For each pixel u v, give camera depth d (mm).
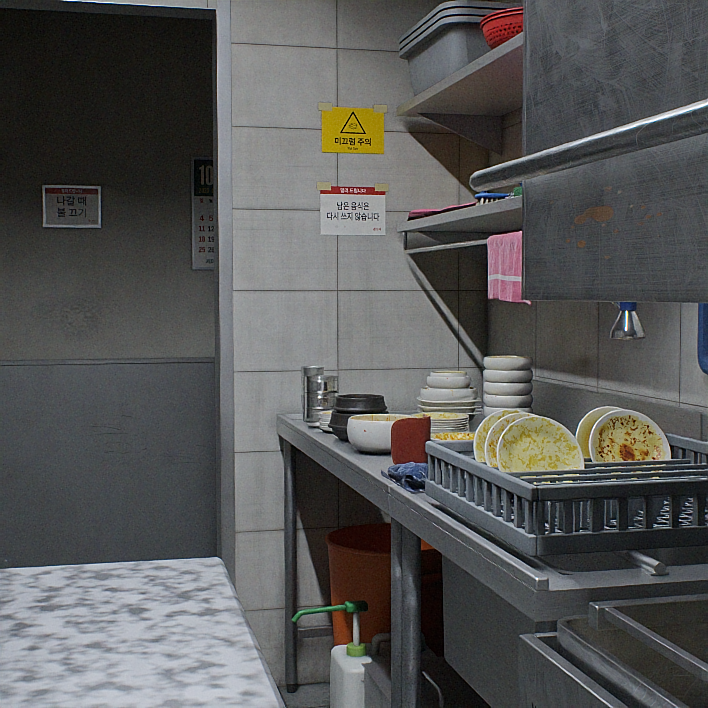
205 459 4712
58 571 1065
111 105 4539
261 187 3382
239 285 3383
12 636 863
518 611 1697
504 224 3063
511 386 2998
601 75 1172
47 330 4529
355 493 3507
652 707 1147
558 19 1276
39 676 773
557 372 3052
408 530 2104
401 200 3489
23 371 4516
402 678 2132
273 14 3361
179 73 4597
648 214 1079
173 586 1010
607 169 1162
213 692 741
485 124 3413
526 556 1638
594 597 1465
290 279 3419
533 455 1913
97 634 868
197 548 4725
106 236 4564
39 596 977
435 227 3196
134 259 4596
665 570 1527
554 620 1471
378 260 3482
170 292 4638
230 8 3328
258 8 3350
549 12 1300
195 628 883
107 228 4563
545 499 1560
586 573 1542
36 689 748
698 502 1620
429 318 3533
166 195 4612
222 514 3408
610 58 1152
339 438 2929
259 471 3430
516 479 1617
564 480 1803
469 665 1932
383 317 3497
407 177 3490
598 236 1185
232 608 939
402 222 3384
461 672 1976
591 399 2797
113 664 798
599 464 1942
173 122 4602
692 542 1619
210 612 927
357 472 2397
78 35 4493
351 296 3468
